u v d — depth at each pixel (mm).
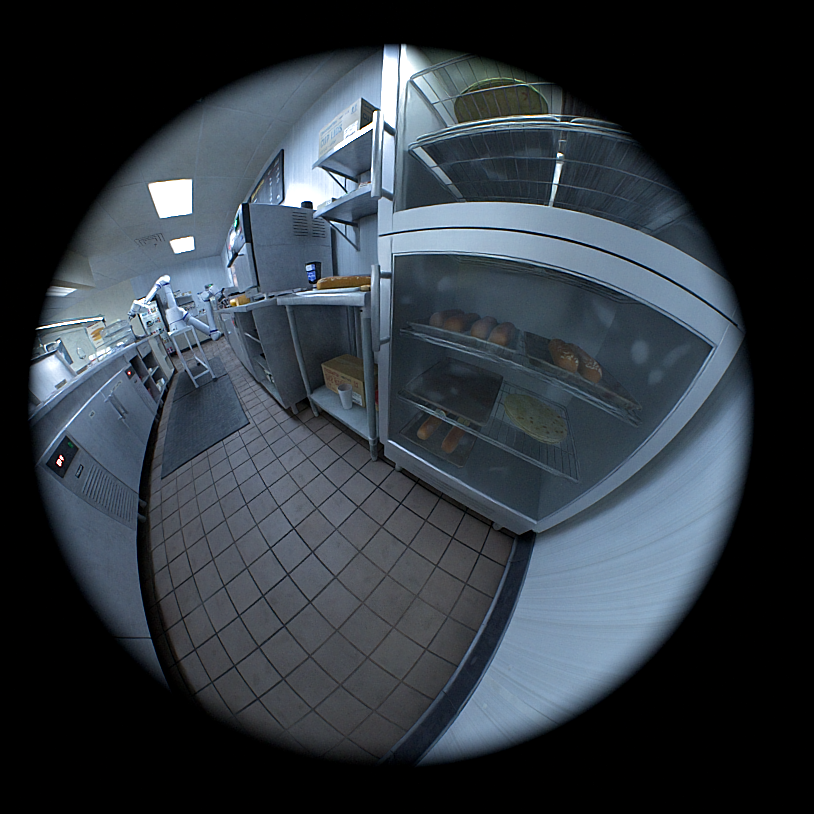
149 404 957
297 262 866
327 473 954
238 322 1126
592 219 92
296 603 426
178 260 2211
